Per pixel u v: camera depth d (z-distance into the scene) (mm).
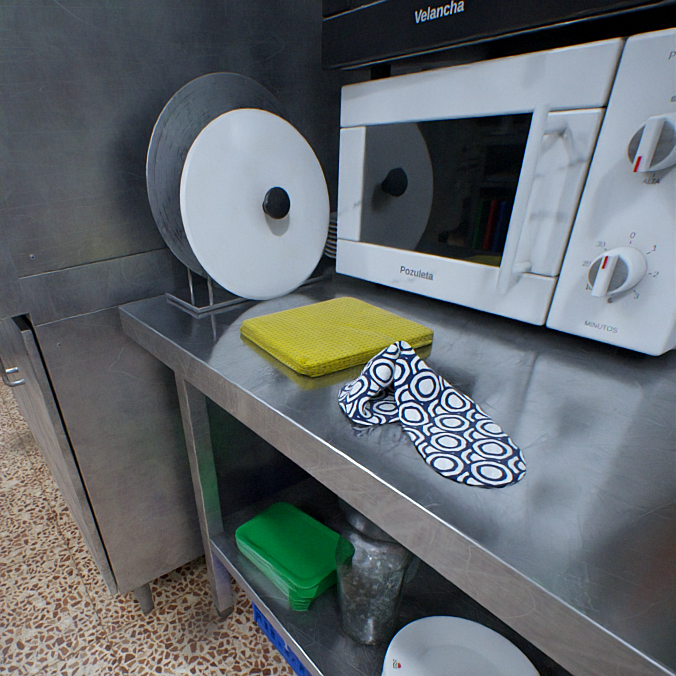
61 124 664
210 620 1212
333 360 499
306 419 432
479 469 348
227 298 736
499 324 580
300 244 731
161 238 806
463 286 586
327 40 605
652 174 399
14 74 615
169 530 1112
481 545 292
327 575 881
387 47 543
